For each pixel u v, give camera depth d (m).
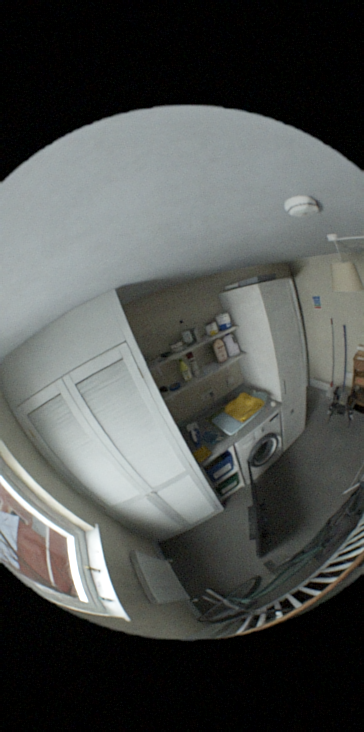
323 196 0.162
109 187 0.126
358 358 1.576
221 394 2.084
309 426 2.143
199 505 1.420
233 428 1.489
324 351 2.348
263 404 1.587
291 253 1.289
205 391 1.964
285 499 1.394
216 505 1.507
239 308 1.610
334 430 1.814
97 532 0.722
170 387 1.675
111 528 0.927
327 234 0.542
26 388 0.683
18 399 0.664
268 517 1.291
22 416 0.687
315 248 1.036
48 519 0.512
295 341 1.589
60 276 0.335
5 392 0.613
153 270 0.779
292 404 1.785
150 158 0.088
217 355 1.797
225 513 1.552
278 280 1.344
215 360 1.952
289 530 1.024
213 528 1.412
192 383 1.644
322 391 2.607
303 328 2.538
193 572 0.910
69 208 0.126
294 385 1.723
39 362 0.701
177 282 1.549
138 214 0.244
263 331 1.474
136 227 0.298
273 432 1.733
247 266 1.861
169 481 1.189
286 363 1.582
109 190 0.133
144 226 0.307
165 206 0.245
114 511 1.053
